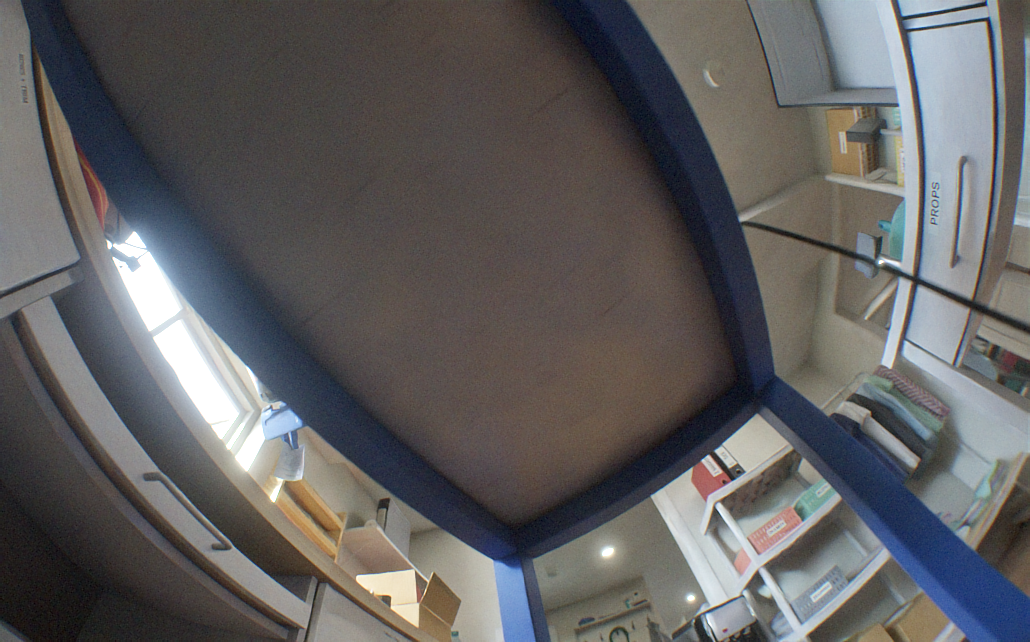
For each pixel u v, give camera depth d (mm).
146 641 287
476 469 318
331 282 260
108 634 273
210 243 246
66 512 270
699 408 304
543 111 224
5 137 183
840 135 937
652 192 239
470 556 1847
